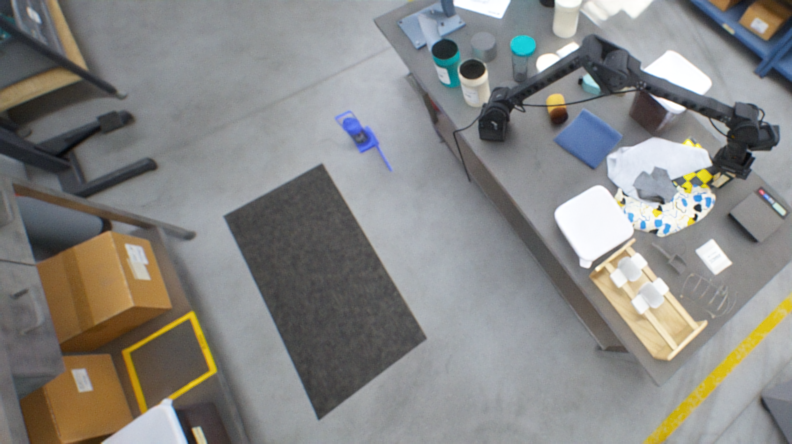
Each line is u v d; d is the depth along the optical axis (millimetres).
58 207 1789
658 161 1164
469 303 1877
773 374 1801
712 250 1092
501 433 1662
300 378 1717
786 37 2246
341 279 1887
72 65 2034
